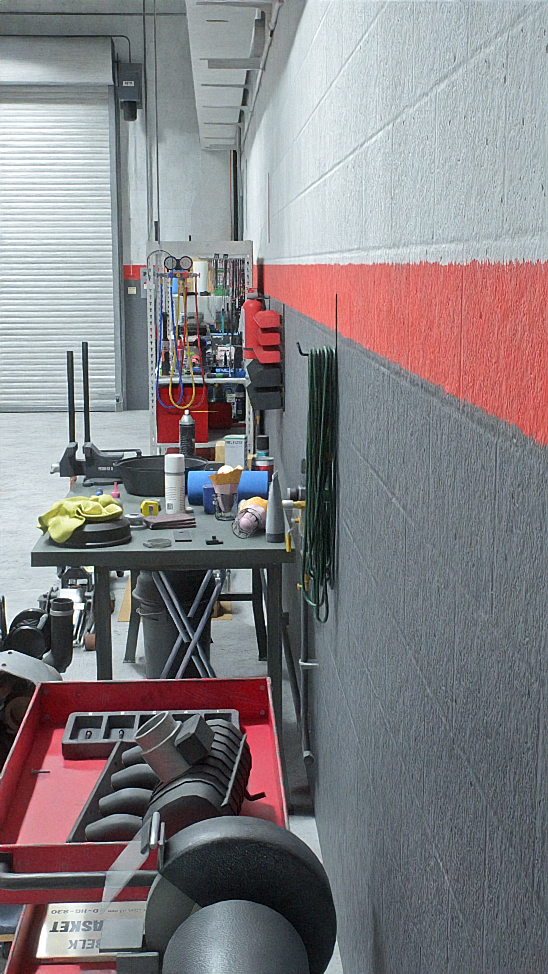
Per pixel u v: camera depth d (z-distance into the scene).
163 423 7.485
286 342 5.100
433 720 1.724
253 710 2.500
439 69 1.622
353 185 2.622
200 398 7.470
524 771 1.214
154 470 4.490
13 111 14.135
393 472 2.083
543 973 1.151
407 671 1.954
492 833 1.360
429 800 1.764
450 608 1.589
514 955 1.264
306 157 3.911
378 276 2.243
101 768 2.259
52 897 1.786
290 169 4.712
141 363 14.721
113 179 14.221
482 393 1.384
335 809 3.190
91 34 14.063
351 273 2.679
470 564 1.461
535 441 1.158
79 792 2.157
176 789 1.867
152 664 5.099
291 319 4.756
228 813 1.861
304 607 3.658
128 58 14.127
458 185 1.506
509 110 1.244
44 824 2.034
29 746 2.322
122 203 14.397
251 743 2.375
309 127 3.778
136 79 13.825
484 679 1.391
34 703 2.391
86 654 5.528
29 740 2.322
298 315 4.363
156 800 1.883
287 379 5.061
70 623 3.384
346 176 2.756
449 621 1.597
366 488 2.457
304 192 4.013
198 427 7.499
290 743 4.492
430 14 1.683
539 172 1.133
